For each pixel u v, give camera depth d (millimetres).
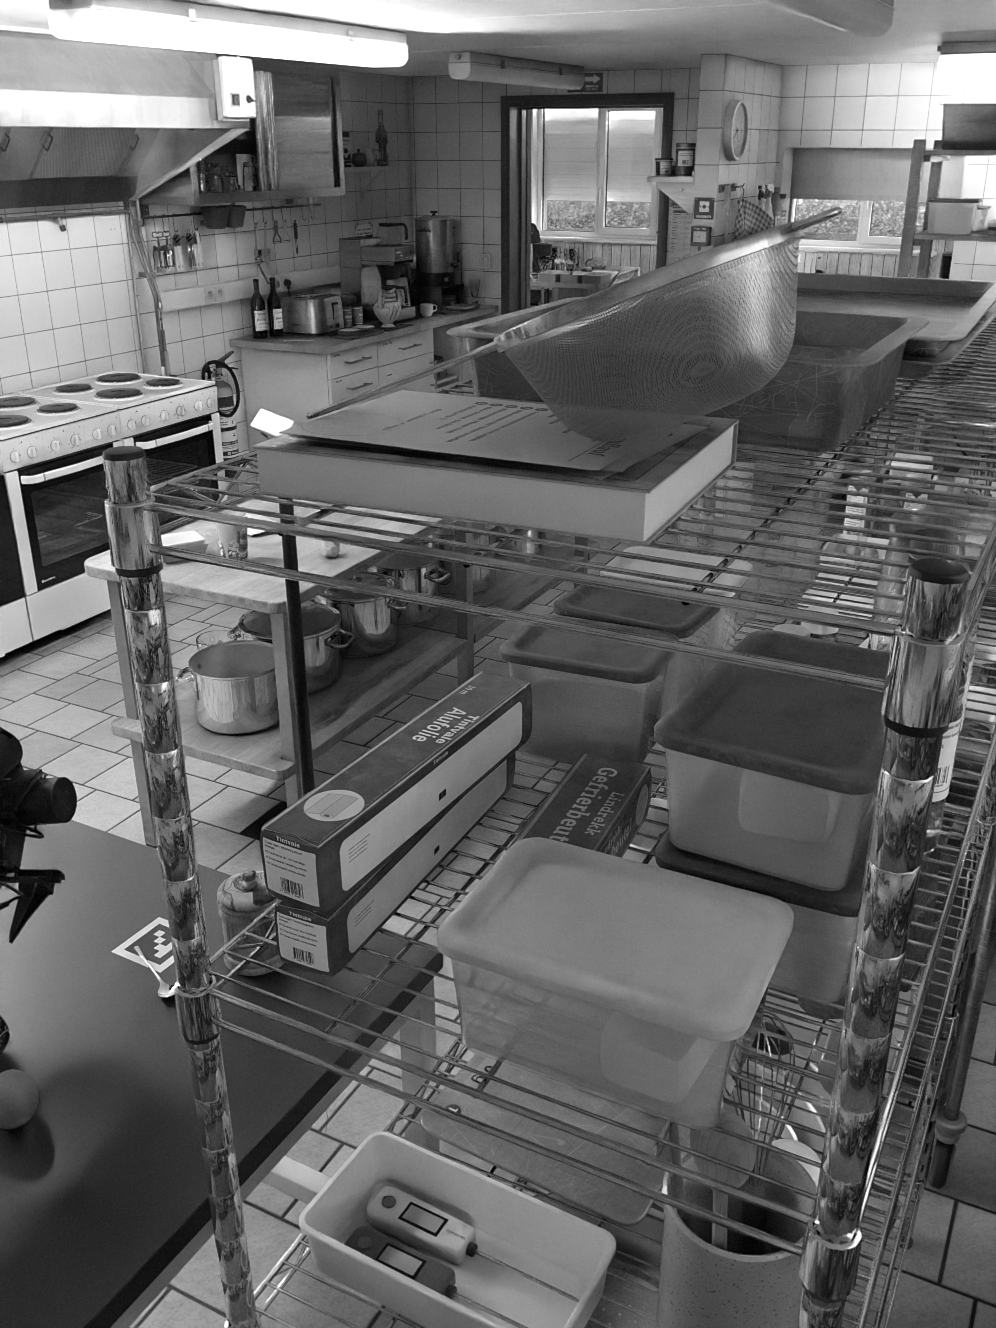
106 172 5063
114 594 3014
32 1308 1149
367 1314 1991
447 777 969
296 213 6469
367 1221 1102
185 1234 1248
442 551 620
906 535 646
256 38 3632
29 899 1520
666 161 5723
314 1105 1436
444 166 7266
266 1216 2175
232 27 3531
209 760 2986
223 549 2885
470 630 3656
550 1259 1061
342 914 859
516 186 7187
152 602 732
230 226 5851
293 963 876
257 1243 2121
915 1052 2253
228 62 4621
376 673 3416
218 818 3467
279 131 5691
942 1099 2152
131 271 5477
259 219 6209
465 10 3635
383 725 4019
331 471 693
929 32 4316
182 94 4535
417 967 878
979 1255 2092
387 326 6516
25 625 4527
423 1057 1704
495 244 7300
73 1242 1219
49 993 1580
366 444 697
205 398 5190
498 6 3531
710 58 5413
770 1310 909
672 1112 745
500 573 4205
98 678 4381
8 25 3971
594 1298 1004
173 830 795
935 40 4655
